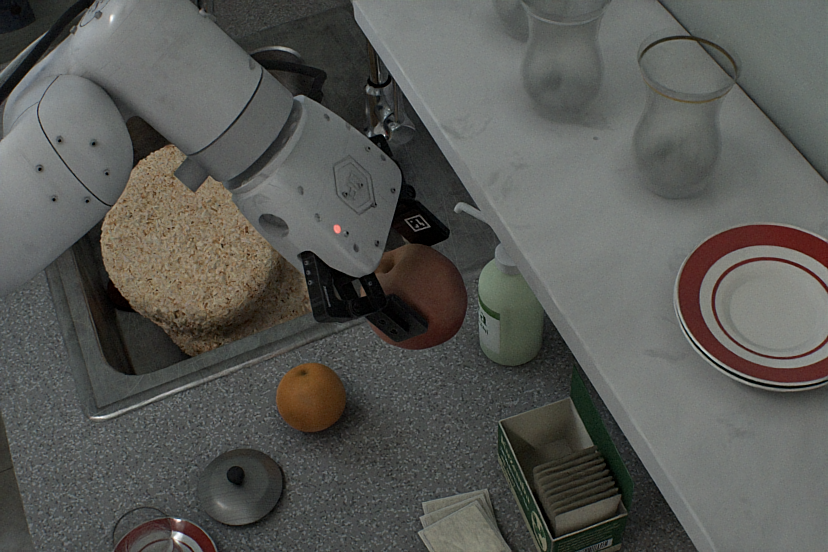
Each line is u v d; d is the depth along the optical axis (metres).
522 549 1.055
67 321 1.256
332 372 1.133
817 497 0.538
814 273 0.610
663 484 0.562
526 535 1.064
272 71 1.577
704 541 0.534
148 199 1.311
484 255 1.286
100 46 0.639
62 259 1.319
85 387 1.196
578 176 0.687
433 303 0.790
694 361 0.595
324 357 1.211
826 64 0.636
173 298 1.279
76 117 0.603
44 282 1.301
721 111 0.717
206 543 1.060
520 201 0.676
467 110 0.729
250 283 1.293
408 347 0.814
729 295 0.610
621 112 0.721
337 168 0.737
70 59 0.668
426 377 1.187
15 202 0.600
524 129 0.715
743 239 0.625
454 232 1.311
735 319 0.601
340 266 0.732
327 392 1.112
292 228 0.714
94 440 1.157
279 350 1.216
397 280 0.789
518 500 1.073
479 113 0.727
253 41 1.558
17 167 0.595
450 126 0.721
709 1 0.735
